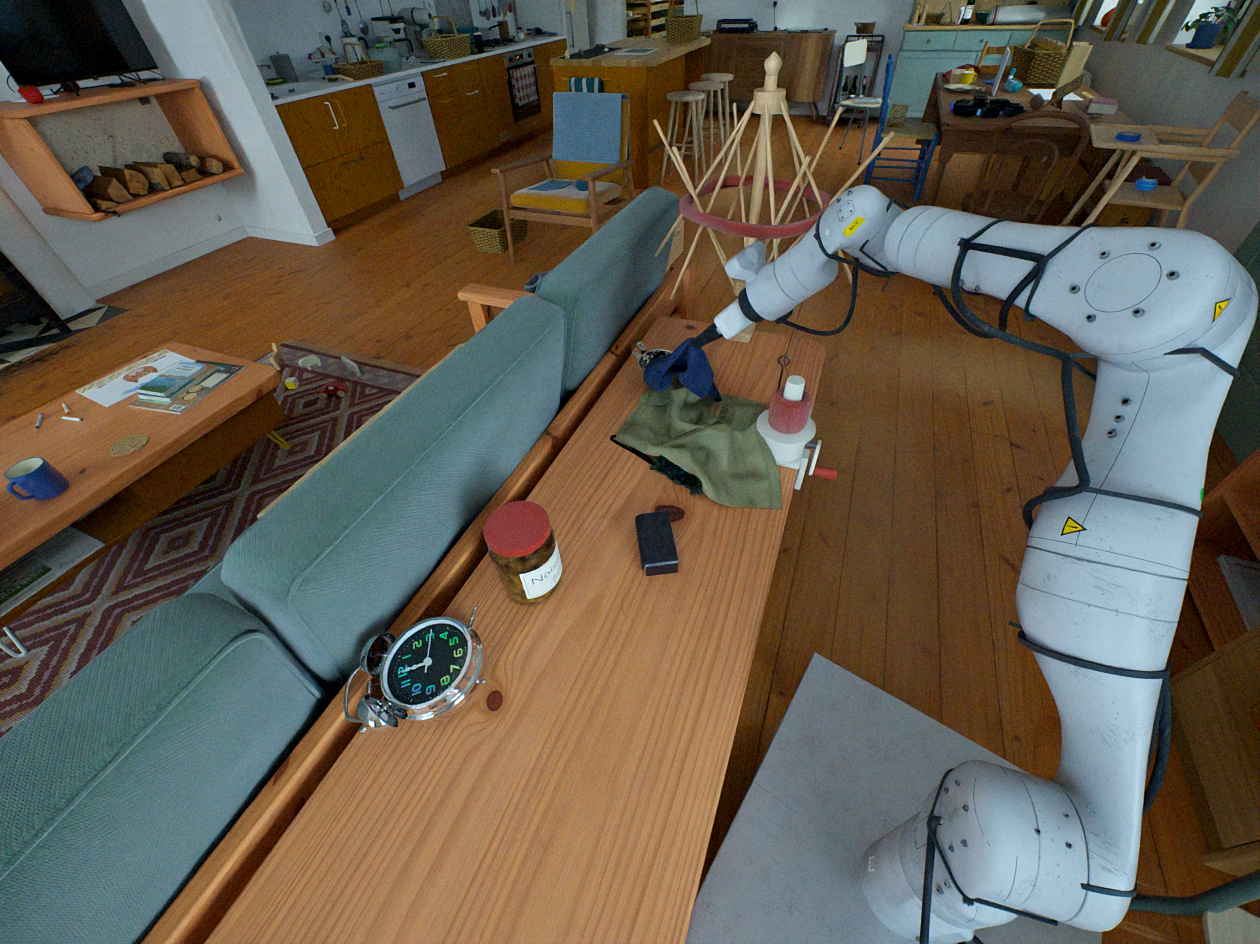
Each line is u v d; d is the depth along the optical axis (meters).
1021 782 0.394
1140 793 0.353
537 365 0.805
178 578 1.686
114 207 2.912
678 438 0.886
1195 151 2.150
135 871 0.422
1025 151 2.799
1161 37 3.366
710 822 0.499
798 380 0.764
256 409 1.796
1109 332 0.362
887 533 1.729
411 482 0.602
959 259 0.455
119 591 1.657
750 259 0.729
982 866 0.373
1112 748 0.361
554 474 0.850
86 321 3.042
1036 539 0.399
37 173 2.750
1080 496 0.383
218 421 1.651
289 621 0.511
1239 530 1.522
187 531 1.831
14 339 2.911
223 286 3.334
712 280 3.161
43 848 0.349
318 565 0.510
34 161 2.690
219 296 3.229
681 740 0.552
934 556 1.656
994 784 0.390
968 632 1.467
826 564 1.648
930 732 0.717
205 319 3.010
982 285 0.457
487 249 3.587
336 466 0.566
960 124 2.743
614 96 3.138
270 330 2.888
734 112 1.021
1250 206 2.239
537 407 0.870
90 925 0.398
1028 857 0.361
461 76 4.698
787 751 0.706
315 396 2.403
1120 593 0.350
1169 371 0.384
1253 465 1.392
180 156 3.236
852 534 1.731
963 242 0.462
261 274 3.453
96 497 1.404
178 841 0.460
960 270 0.449
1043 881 0.358
